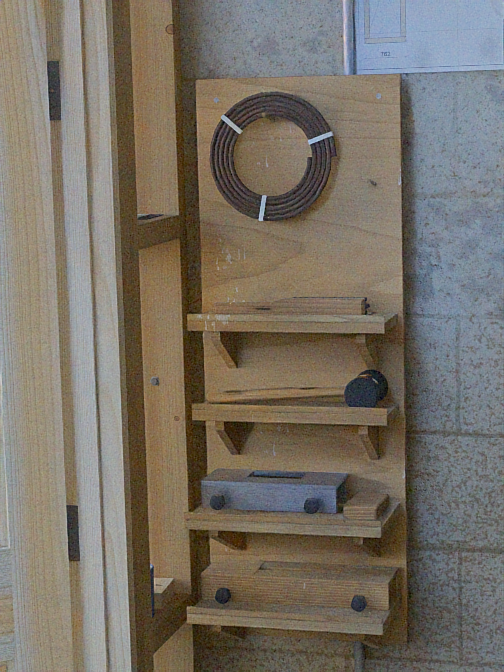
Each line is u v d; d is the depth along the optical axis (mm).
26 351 2885
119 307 2926
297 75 3188
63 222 2918
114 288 2911
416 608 3280
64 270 2931
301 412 3102
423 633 3283
